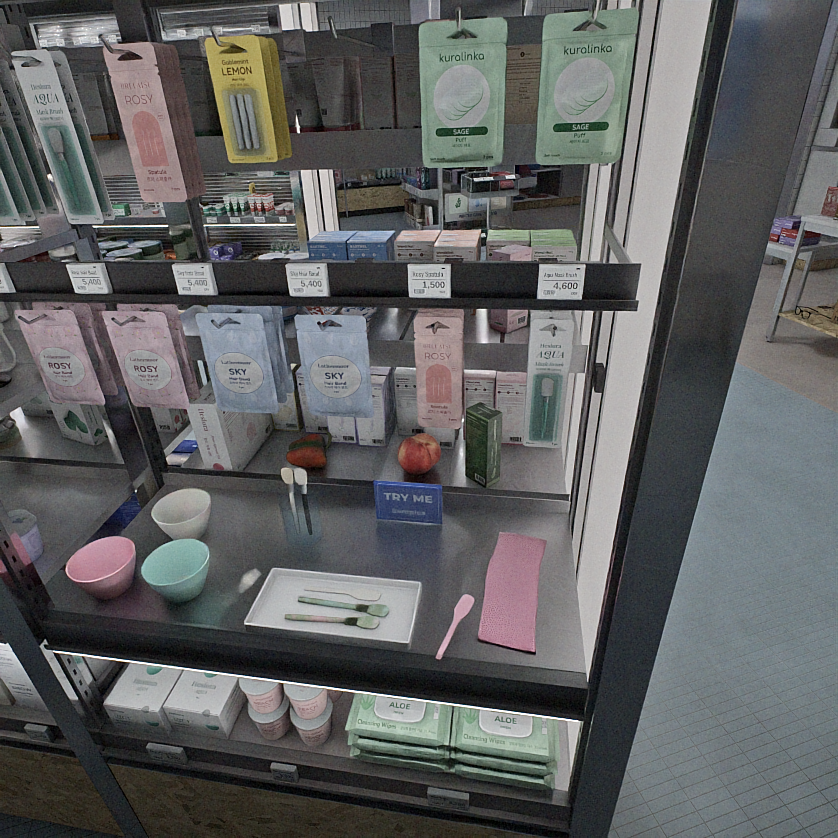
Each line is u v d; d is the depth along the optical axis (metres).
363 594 0.922
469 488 1.120
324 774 1.004
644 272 0.689
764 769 1.371
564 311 0.713
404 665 0.812
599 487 0.935
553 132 0.570
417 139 0.819
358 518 1.098
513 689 0.795
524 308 0.604
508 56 0.889
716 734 1.449
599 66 0.536
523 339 1.042
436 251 1.108
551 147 0.578
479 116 0.573
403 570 0.973
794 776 1.354
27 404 1.502
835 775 1.352
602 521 0.892
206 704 1.026
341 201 7.580
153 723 1.041
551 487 1.156
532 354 0.700
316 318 0.724
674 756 1.406
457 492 1.130
